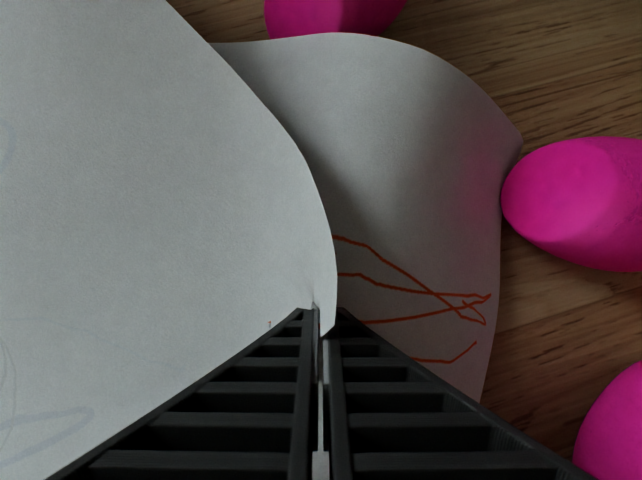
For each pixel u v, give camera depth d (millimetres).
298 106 117
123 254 100
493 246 132
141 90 98
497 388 135
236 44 140
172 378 96
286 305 96
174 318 99
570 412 134
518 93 155
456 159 118
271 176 96
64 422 94
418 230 108
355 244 101
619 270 121
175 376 97
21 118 98
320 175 106
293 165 92
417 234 108
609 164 110
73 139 99
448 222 115
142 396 95
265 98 126
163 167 101
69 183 99
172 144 100
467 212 122
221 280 100
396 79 111
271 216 98
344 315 90
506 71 157
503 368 136
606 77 157
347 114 109
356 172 105
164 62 97
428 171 111
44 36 96
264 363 71
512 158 140
